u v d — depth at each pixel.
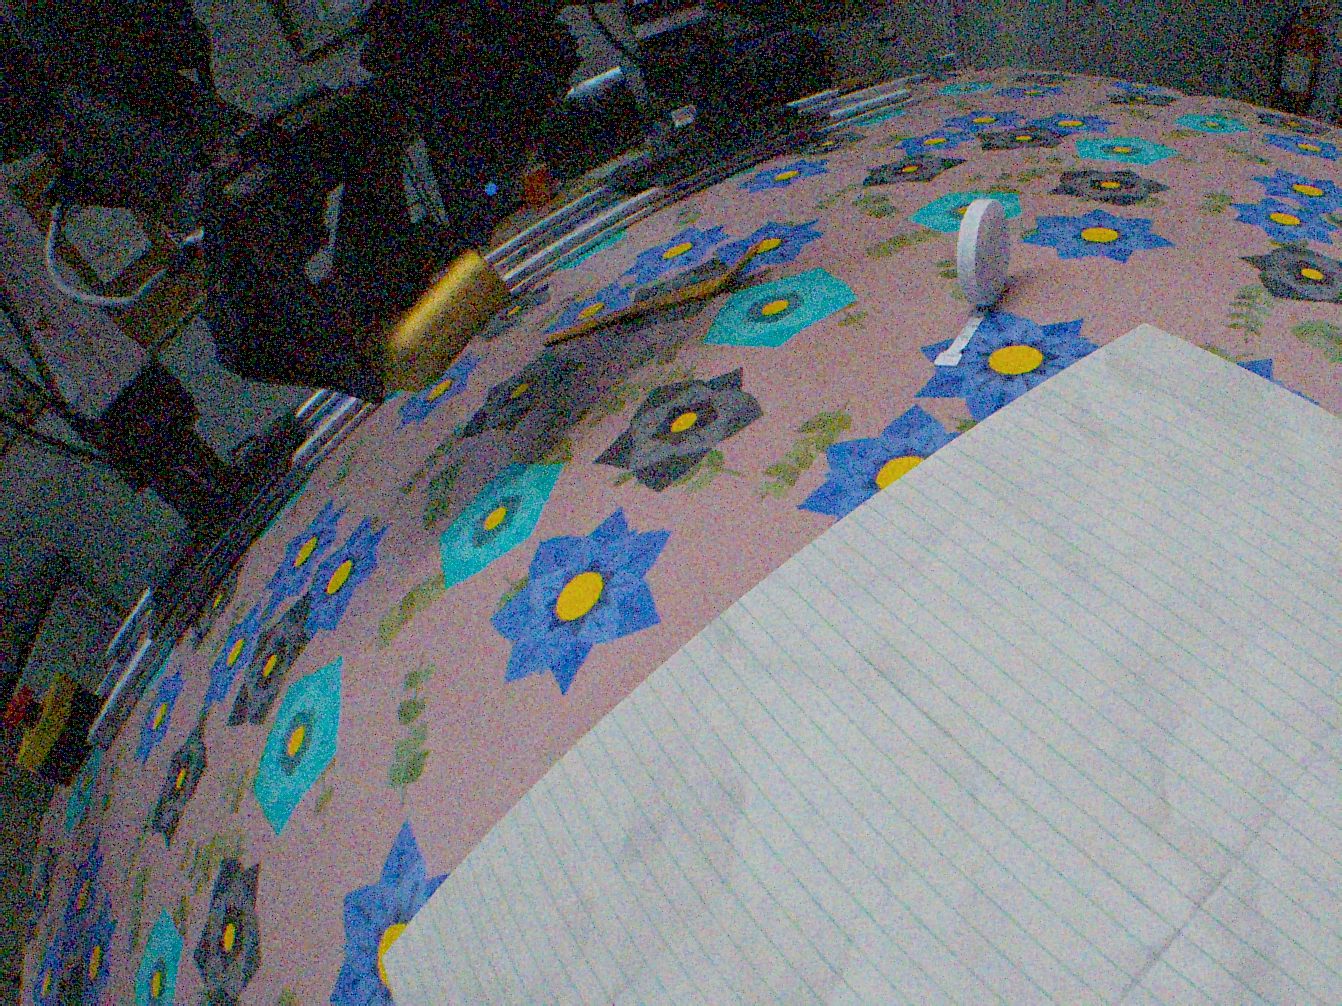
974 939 0.154
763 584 0.209
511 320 0.349
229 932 0.123
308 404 0.311
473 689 0.188
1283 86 2.008
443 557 0.223
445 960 0.138
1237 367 0.271
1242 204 0.382
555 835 0.162
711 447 0.248
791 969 0.148
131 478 0.144
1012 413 0.252
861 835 0.167
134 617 0.198
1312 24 1.810
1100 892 0.161
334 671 0.191
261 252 0.081
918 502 0.227
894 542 0.217
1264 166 0.436
